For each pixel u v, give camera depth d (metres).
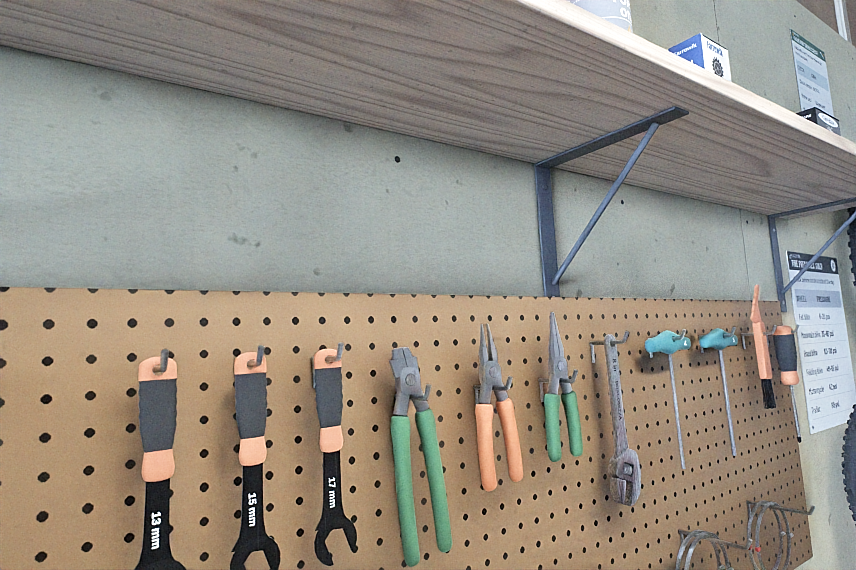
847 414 1.232
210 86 0.474
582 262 0.758
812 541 1.055
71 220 0.412
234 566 0.392
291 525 0.453
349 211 0.552
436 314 0.568
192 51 0.419
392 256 0.576
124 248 0.430
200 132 0.476
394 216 0.584
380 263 0.566
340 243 0.542
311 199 0.530
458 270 0.626
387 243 0.574
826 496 1.118
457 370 0.574
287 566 0.447
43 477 0.362
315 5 0.372
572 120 0.588
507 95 0.521
